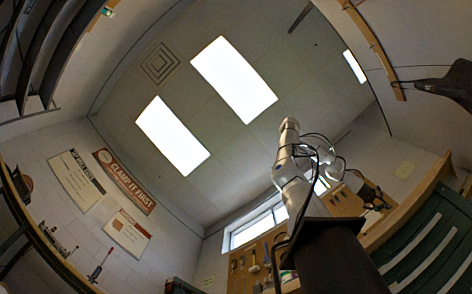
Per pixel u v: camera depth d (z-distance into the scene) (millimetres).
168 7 1551
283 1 1766
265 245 1612
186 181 2621
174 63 2073
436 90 465
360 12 723
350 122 2287
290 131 737
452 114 469
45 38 409
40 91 822
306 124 2322
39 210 770
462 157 467
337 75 2084
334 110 2244
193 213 2812
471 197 321
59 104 1264
